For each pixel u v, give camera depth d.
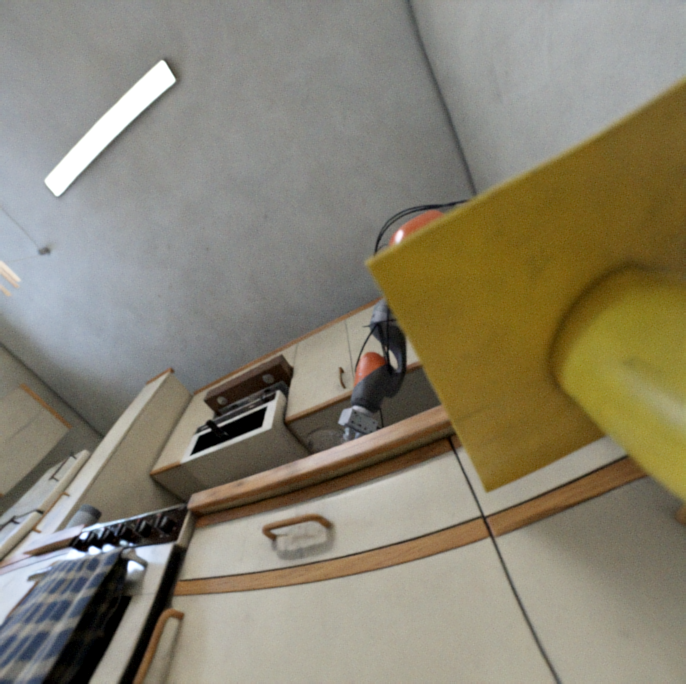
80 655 0.381
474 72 1.036
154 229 1.728
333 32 1.216
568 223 0.160
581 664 0.194
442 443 0.453
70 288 1.894
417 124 1.471
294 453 1.161
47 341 2.128
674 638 0.188
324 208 1.721
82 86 1.272
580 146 0.137
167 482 1.419
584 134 0.738
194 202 1.661
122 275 1.875
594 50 0.621
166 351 2.222
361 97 1.394
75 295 1.927
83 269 1.827
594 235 0.164
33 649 0.360
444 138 1.509
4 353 2.126
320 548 0.406
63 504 1.027
